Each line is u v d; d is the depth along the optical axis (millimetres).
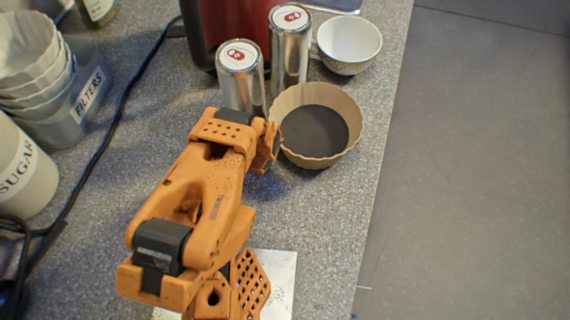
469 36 1947
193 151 313
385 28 684
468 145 1631
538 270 1373
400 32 679
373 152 559
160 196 275
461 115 1707
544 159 1596
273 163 551
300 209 517
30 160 471
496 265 1383
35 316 451
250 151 327
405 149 1622
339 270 477
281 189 531
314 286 468
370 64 594
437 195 1519
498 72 1830
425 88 1782
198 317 371
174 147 565
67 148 565
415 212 1485
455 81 1802
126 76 632
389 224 1462
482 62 1861
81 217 512
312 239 497
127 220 510
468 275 1367
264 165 418
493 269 1376
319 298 461
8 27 538
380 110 596
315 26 686
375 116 590
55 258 485
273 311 441
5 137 427
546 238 1430
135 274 249
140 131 579
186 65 642
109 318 450
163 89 618
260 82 476
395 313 1306
